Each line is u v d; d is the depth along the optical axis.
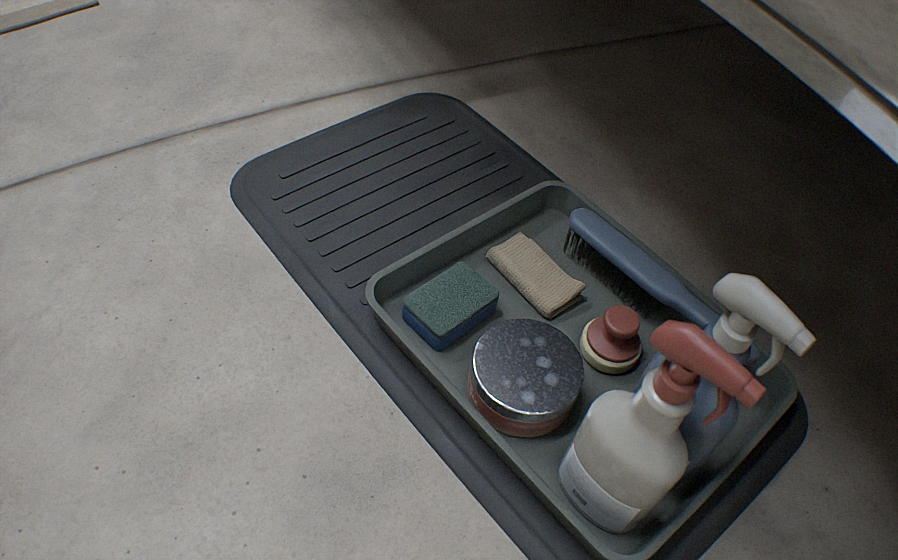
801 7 0.361
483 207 0.906
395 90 1.067
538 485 0.616
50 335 0.734
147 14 1.194
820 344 0.802
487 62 1.139
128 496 0.624
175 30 1.158
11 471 0.624
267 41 1.142
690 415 0.569
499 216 0.844
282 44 1.138
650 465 0.529
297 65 1.098
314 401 0.710
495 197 0.920
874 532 0.640
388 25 1.197
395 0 1.261
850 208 0.979
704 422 0.478
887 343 0.810
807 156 1.054
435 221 0.882
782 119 1.116
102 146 0.946
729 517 0.646
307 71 1.088
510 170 0.957
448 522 0.637
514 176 0.946
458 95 1.070
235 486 0.643
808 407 0.741
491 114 1.044
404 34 1.180
